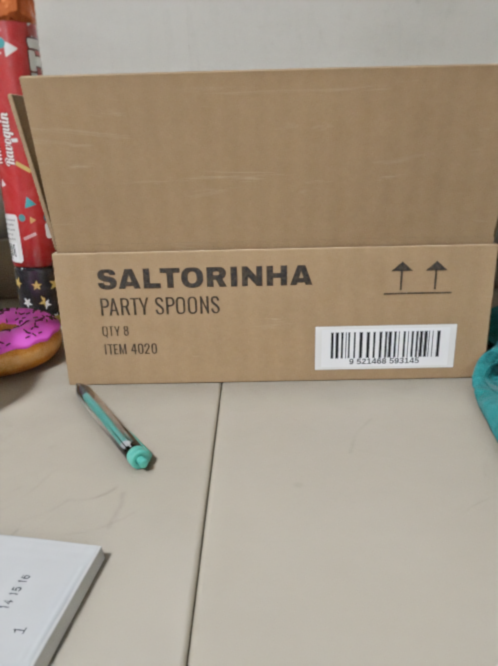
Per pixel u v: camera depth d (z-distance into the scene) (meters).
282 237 0.397
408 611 0.223
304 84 0.344
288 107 0.351
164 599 0.232
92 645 0.212
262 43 0.604
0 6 0.475
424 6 0.591
